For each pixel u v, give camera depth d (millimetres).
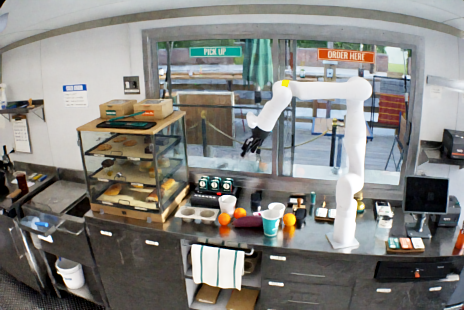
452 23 1326
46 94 2236
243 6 1704
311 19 1642
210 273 1663
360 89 1286
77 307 2268
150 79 1985
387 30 1551
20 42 2153
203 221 1753
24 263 2112
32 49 2143
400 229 1624
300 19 1657
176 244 1714
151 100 1932
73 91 2158
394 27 1534
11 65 2254
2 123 2489
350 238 1542
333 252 1500
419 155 1644
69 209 2013
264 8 1681
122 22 1900
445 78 1533
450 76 1523
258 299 1977
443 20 1343
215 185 1981
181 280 1799
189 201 1996
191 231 1699
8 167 2370
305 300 1637
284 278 1618
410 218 1714
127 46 1949
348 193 1442
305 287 1607
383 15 1527
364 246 1520
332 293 1581
